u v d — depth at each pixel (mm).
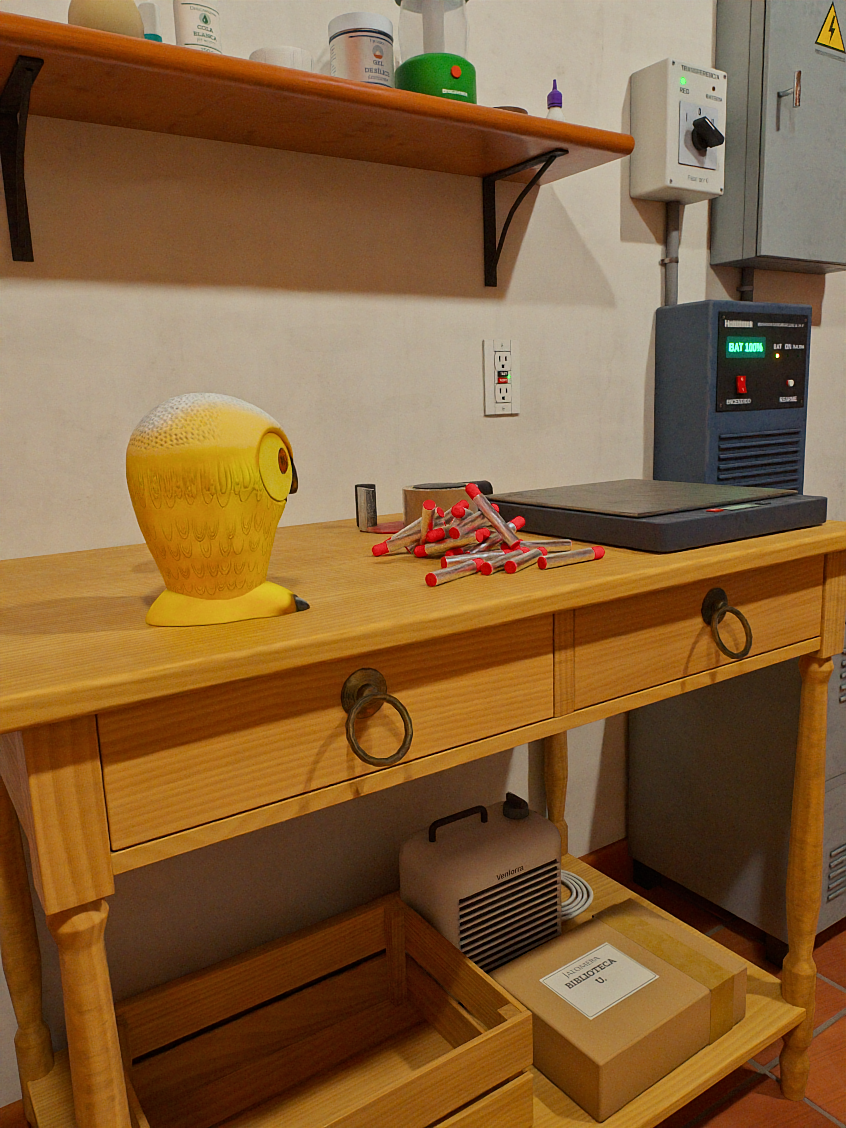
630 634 840
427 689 711
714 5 1524
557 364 1437
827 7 1523
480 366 1350
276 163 1122
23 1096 1067
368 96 967
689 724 1516
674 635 878
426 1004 1119
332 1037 1101
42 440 1012
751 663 958
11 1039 1089
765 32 1456
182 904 1195
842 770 1391
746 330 1500
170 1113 991
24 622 690
